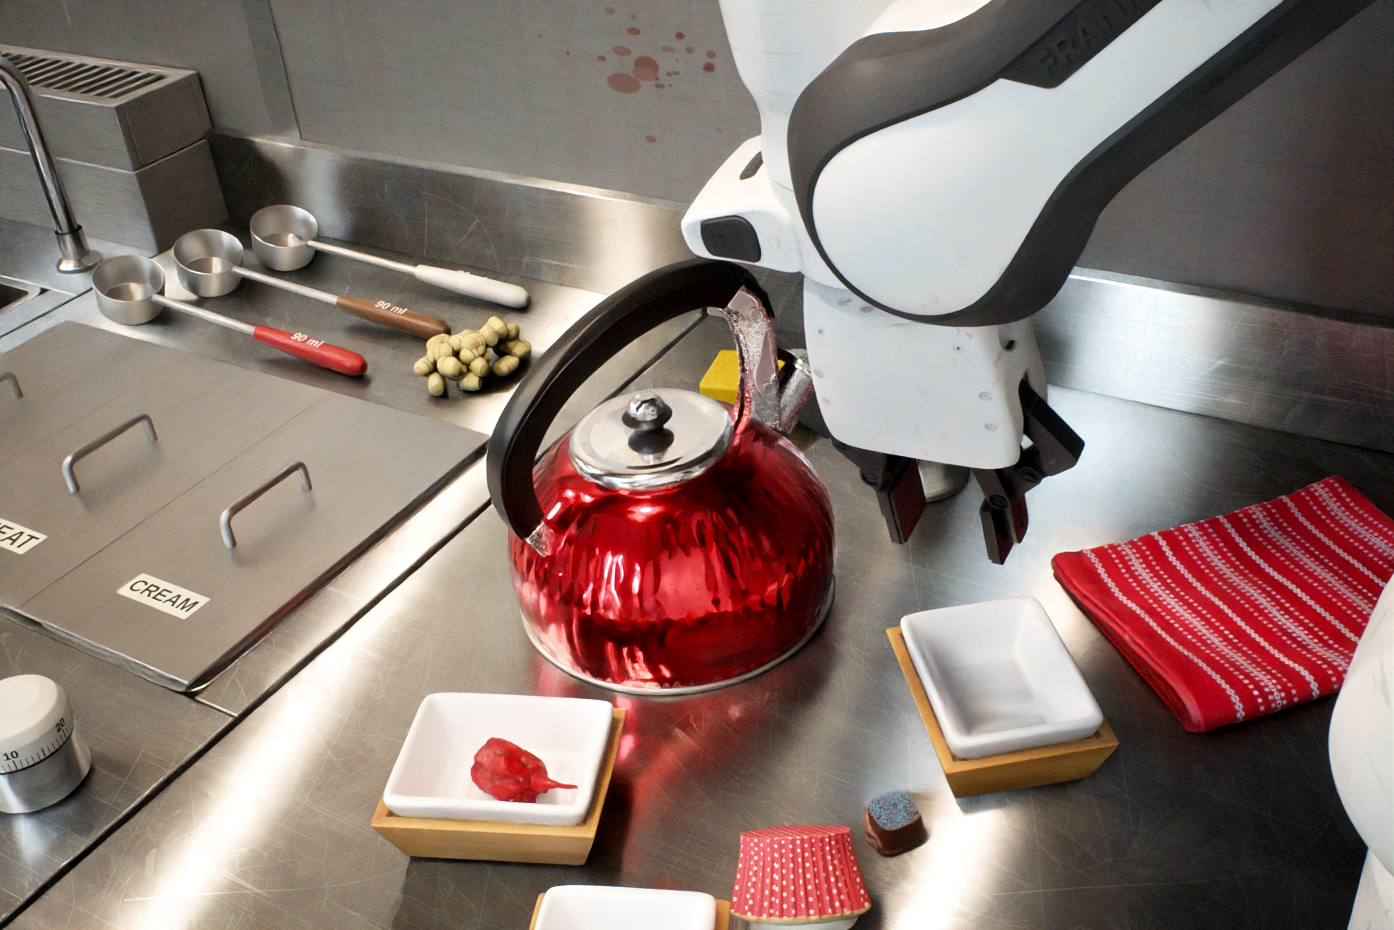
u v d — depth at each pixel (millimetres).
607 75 1248
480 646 937
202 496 1104
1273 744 810
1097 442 1080
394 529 1058
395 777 774
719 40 1171
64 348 1337
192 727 894
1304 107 962
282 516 1072
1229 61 353
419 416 1179
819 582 900
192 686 927
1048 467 655
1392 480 1010
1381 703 340
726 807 803
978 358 606
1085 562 928
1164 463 1050
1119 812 777
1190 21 352
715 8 1158
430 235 1440
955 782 773
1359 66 932
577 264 1356
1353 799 356
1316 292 1022
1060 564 923
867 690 873
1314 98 956
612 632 860
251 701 910
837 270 452
